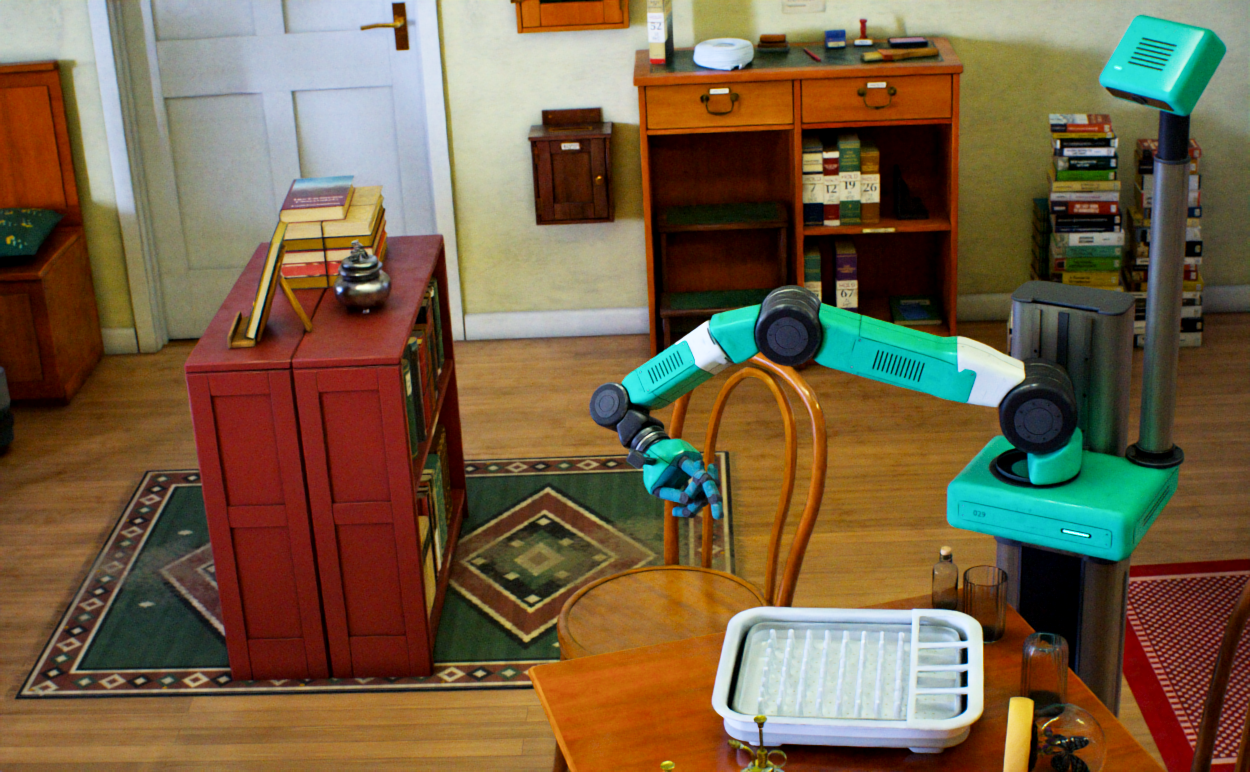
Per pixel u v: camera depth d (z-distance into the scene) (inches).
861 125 215.32
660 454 113.19
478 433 215.24
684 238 235.30
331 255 170.57
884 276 236.35
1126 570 120.88
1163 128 106.37
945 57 215.01
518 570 184.32
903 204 222.71
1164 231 108.31
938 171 229.24
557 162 228.26
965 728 99.78
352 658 166.64
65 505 203.50
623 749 103.26
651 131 216.45
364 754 156.53
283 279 160.27
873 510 192.34
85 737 160.80
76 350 233.14
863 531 188.27
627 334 240.96
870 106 213.45
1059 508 109.88
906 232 234.01
